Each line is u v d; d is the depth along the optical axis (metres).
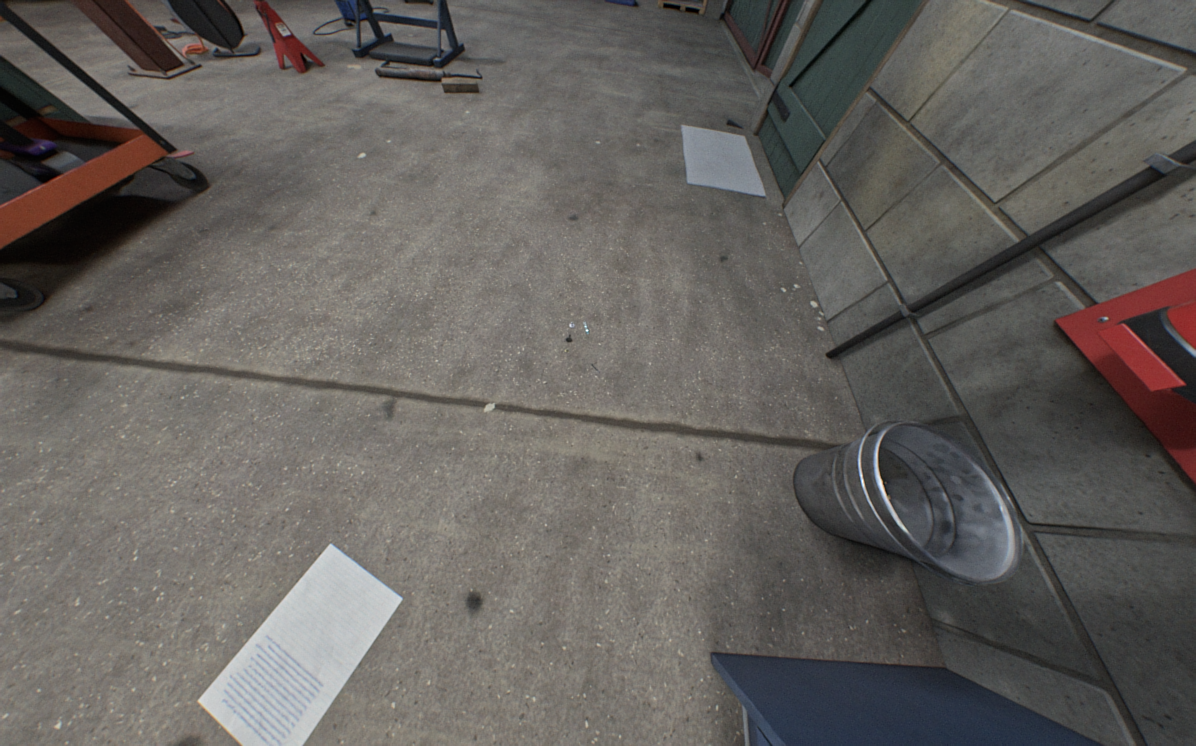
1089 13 0.447
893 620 0.566
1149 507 0.354
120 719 0.413
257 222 0.958
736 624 0.543
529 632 0.511
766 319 0.945
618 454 0.685
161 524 0.534
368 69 1.679
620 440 0.702
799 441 0.742
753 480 0.682
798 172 1.245
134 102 1.283
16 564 0.485
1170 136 0.367
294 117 1.327
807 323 0.954
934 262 0.649
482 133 1.393
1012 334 0.505
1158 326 0.288
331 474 0.606
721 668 0.475
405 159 1.222
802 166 1.191
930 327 0.643
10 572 0.479
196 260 0.855
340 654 0.472
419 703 0.454
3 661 0.428
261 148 1.178
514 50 2.073
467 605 0.522
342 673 0.462
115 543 0.513
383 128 1.340
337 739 0.426
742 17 2.839
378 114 1.406
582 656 0.501
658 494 0.648
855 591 0.586
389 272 0.898
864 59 0.939
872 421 0.756
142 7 1.932
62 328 0.708
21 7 1.767
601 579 0.561
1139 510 0.361
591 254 1.020
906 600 0.585
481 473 0.636
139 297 0.774
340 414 0.669
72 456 0.574
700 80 2.112
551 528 0.596
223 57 1.608
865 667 0.510
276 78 1.522
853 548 0.627
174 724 0.416
